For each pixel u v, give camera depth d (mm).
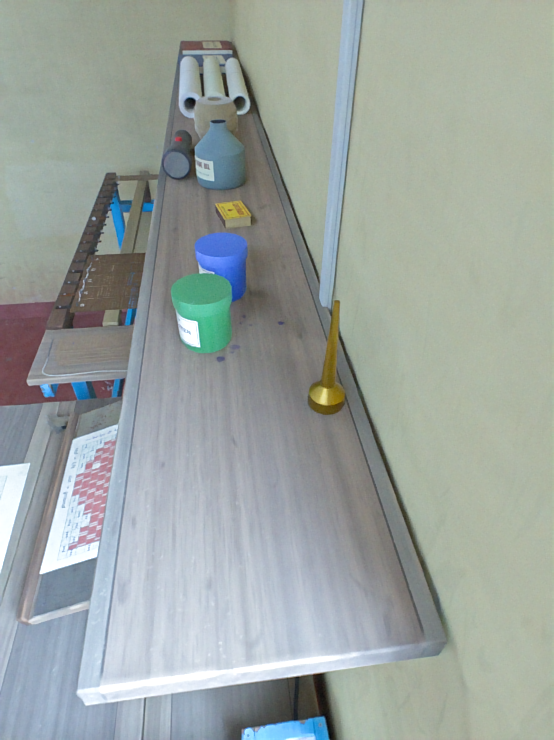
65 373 1159
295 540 300
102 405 1133
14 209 2343
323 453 352
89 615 265
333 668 262
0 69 1969
